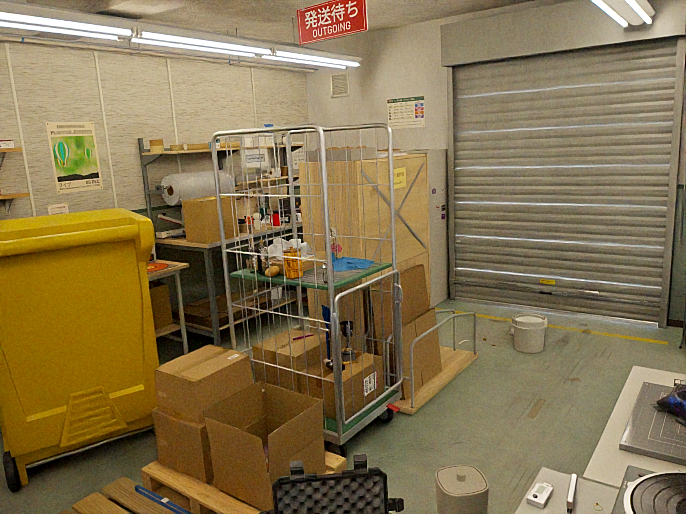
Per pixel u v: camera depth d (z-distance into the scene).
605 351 3.975
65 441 2.688
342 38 5.686
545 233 4.798
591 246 4.580
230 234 4.378
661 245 4.273
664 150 4.145
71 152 4.011
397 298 3.000
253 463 2.222
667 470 1.376
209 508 2.309
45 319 2.596
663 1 3.823
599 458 1.446
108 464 2.865
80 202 4.100
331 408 2.818
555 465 2.647
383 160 3.416
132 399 2.879
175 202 4.487
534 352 4.015
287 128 2.460
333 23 2.862
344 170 3.225
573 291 4.734
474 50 4.695
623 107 4.259
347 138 5.903
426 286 3.846
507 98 4.780
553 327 4.526
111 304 2.759
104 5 3.159
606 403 3.218
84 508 2.345
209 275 4.251
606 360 3.819
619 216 4.418
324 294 3.515
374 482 1.952
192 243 4.264
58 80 3.891
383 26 5.246
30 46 3.717
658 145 4.166
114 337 2.794
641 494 1.115
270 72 5.616
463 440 2.916
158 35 3.506
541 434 2.929
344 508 1.941
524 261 4.949
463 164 5.137
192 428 2.428
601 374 3.605
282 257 2.655
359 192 3.221
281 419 2.606
